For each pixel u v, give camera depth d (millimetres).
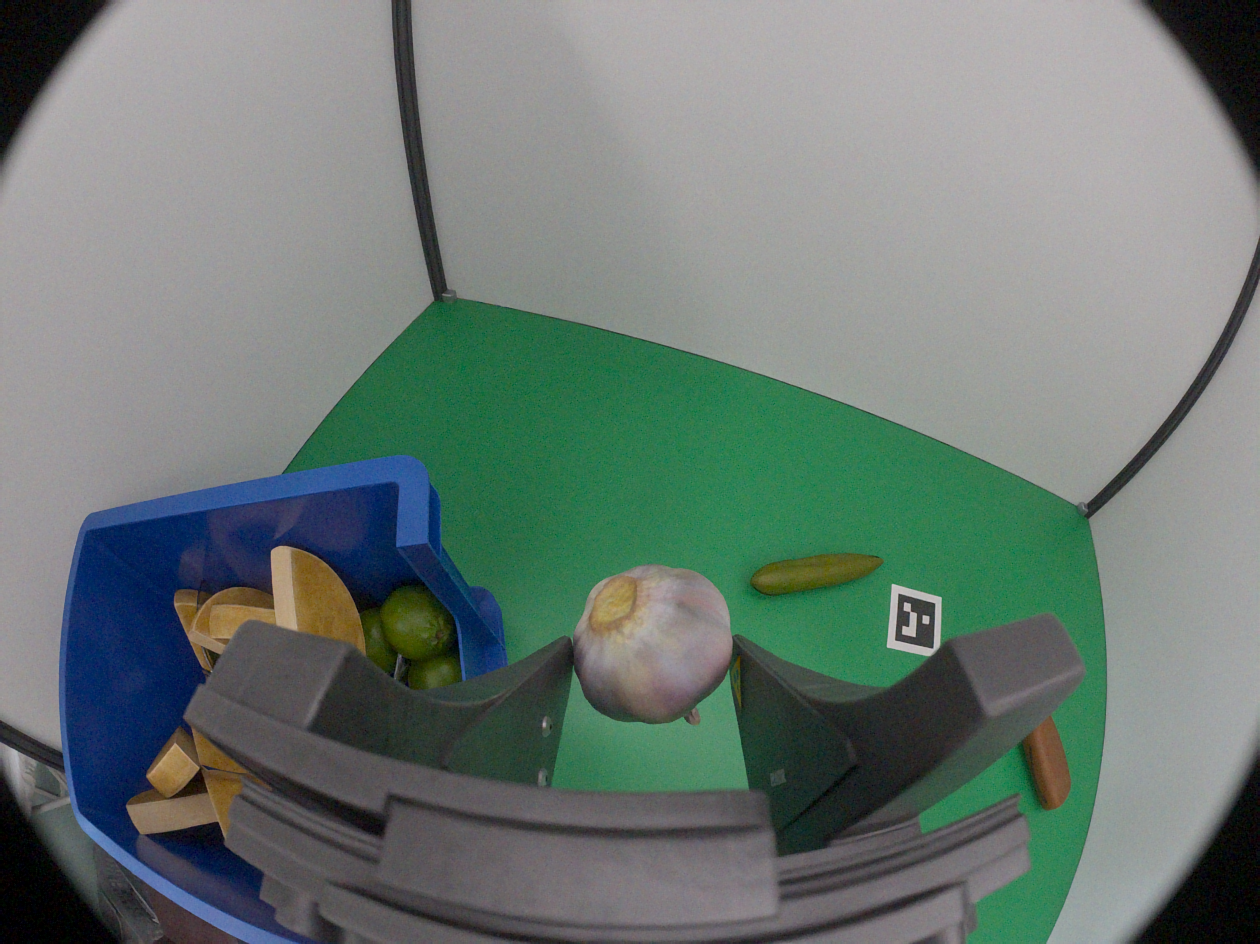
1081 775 270
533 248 605
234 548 251
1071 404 436
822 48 281
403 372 615
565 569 461
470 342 657
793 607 447
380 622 311
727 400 614
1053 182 256
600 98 404
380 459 243
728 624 135
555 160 485
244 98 218
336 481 232
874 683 396
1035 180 270
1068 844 205
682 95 377
